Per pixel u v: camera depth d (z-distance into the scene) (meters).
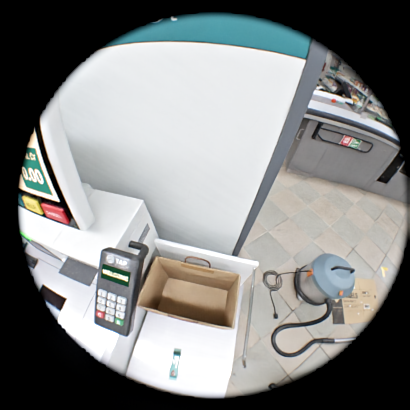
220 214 0.604
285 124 0.317
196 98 0.320
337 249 1.614
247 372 0.977
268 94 0.288
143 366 0.559
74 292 0.477
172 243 0.588
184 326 0.671
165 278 0.752
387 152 1.717
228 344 0.639
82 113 0.389
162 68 0.286
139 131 0.405
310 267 1.175
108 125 0.406
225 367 0.584
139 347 0.603
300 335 1.135
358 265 1.511
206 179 0.485
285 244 1.617
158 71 0.291
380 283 1.388
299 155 2.083
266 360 1.028
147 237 0.578
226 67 0.268
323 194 2.099
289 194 2.048
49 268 0.509
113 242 0.407
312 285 1.109
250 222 0.593
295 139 2.121
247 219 0.583
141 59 0.277
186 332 0.657
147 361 0.574
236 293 0.533
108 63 0.286
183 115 0.353
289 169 2.272
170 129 0.385
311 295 1.149
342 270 1.021
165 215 0.690
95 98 0.352
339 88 1.952
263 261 1.496
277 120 0.320
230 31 0.222
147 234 0.573
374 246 1.656
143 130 0.401
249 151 0.388
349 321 1.179
